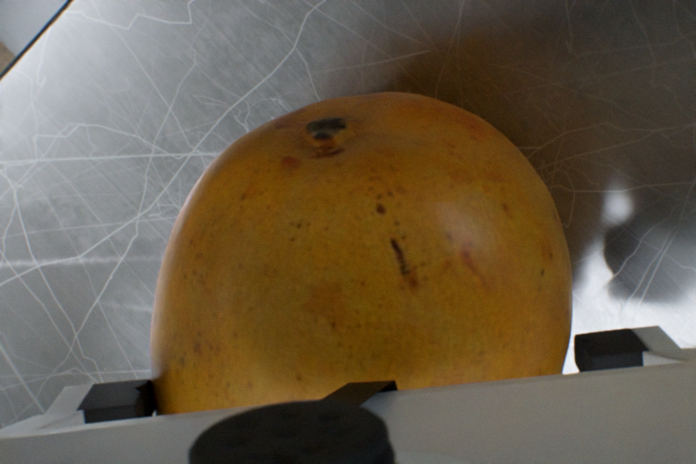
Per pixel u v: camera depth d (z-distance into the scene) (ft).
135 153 0.816
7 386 0.918
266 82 0.771
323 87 0.762
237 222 0.608
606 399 0.494
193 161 0.806
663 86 0.705
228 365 0.618
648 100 0.710
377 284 0.583
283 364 0.600
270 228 0.598
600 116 0.721
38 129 0.829
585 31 0.706
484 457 0.449
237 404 0.622
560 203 0.748
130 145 0.815
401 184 0.591
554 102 0.726
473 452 0.455
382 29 0.738
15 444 0.515
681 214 0.730
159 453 0.487
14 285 0.882
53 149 0.832
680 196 0.726
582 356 0.681
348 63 0.752
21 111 0.827
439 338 0.590
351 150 0.616
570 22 0.706
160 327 0.662
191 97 0.789
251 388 0.614
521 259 0.603
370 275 0.583
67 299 0.875
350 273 0.584
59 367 0.899
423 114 0.631
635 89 0.710
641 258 0.747
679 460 0.431
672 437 0.451
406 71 0.743
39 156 0.837
